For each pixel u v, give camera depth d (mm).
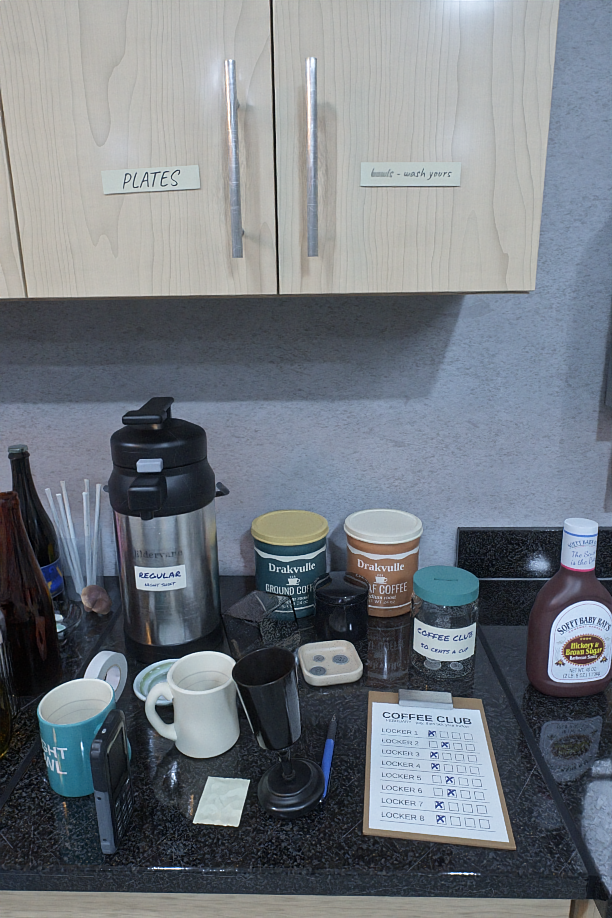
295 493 1125
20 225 693
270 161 668
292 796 626
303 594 1001
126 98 655
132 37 639
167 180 674
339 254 692
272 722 599
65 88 654
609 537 1109
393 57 637
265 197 678
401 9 625
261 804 635
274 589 1000
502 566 1131
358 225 683
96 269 704
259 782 660
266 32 634
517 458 1095
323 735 747
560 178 968
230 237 690
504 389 1062
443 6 623
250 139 662
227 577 1162
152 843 604
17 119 663
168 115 658
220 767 699
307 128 624
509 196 670
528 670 820
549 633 781
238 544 1156
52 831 619
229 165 635
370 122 654
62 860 587
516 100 645
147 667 848
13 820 633
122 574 876
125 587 877
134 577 857
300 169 669
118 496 831
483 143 657
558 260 1002
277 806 622
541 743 728
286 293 705
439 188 670
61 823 628
